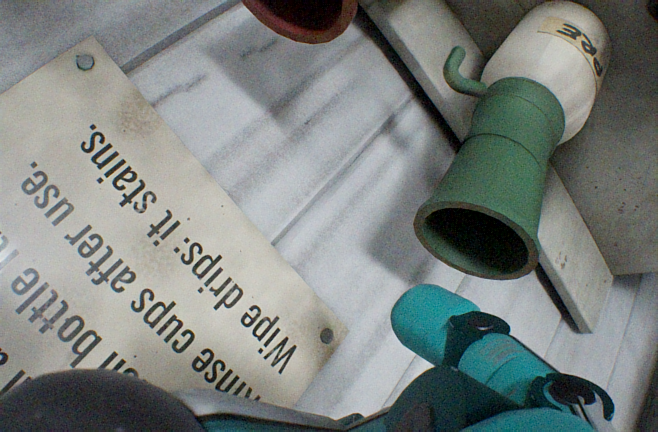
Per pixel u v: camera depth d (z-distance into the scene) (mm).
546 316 364
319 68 281
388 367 271
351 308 264
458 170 200
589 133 321
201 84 238
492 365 99
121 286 198
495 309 330
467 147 211
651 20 240
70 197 193
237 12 257
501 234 222
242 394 219
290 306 241
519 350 101
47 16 200
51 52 199
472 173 192
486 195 181
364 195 283
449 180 199
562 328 374
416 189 307
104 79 208
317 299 250
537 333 354
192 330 212
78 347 184
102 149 203
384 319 275
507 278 207
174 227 216
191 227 220
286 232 254
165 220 214
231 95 246
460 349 112
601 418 74
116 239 201
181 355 207
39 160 188
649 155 298
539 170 199
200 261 220
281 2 189
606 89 290
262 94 256
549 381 88
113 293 196
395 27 289
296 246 252
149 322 202
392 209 293
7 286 172
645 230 340
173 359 205
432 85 302
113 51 215
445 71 225
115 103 210
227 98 245
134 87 216
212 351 215
